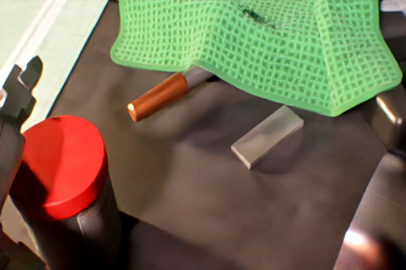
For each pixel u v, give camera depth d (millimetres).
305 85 522
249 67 530
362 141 490
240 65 530
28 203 339
